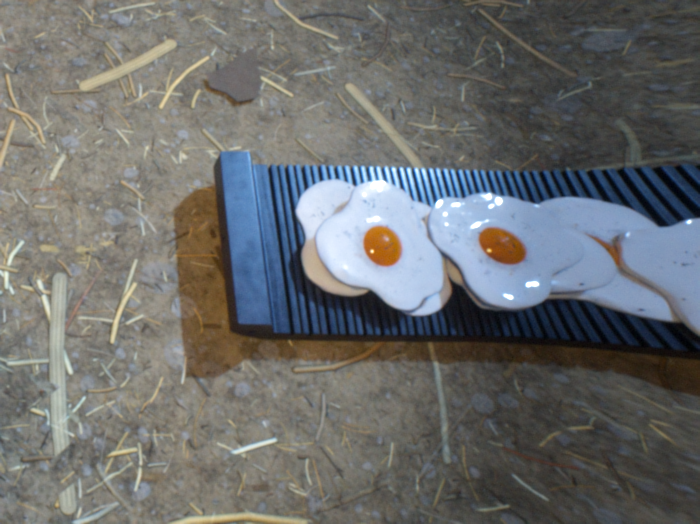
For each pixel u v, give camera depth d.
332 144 0.599
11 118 0.644
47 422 0.509
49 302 0.554
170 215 0.581
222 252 0.534
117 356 0.528
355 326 0.500
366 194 0.520
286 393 0.504
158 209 0.585
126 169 0.606
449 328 0.490
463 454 0.469
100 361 0.527
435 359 0.503
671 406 0.480
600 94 0.599
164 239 0.571
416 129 0.599
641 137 0.575
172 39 0.670
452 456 0.469
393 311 0.500
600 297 0.487
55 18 0.697
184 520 0.470
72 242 0.577
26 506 0.484
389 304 0.486
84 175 0.607
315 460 0.479
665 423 0.476
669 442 0.471
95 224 0.583
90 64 0.665
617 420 0.476
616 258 0.496
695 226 0.504
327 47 0.650
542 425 0.475
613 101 0.594
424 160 0.584
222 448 0.490
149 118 0.629
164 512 0.472
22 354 0.535
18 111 0.647
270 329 0.493
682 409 0.480
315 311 0.506
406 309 0.483
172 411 0.505
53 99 0.650
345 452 0.480
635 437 0.472
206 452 0.488
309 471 0.476
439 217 0.509
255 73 0.638
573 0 0.650
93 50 0.673
